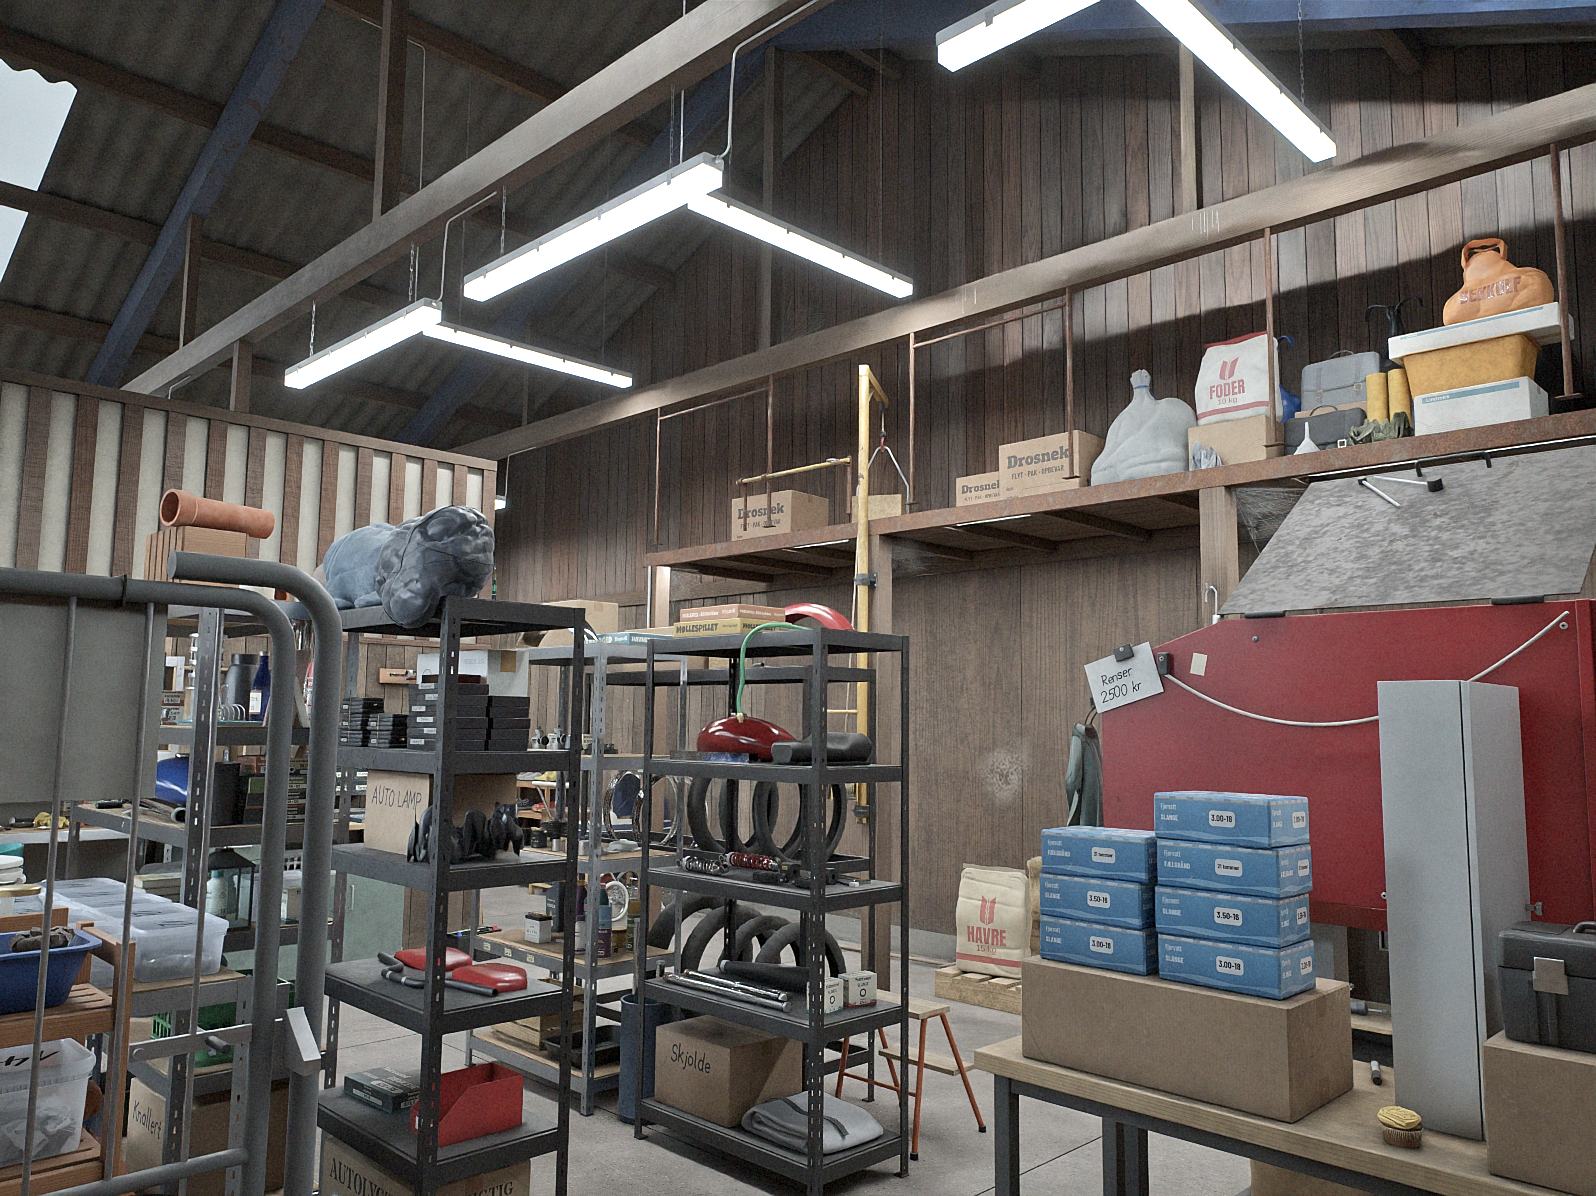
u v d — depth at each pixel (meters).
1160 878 2.266
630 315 10.382
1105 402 6.886
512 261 4.603
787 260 8.982
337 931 3.407
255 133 7.505
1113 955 2.321
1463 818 2.010
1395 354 4.768
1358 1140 1.946
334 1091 3.186
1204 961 2.187
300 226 8.489
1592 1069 1.722
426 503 7.560
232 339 6.828
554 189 8.764
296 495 6.961
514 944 4.845
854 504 6.921
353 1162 2.972
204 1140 3.196
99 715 1.530
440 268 9.227
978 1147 4.090
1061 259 5.830
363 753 3.056
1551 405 4.672
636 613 9.976
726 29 3.741
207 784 1.600
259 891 1.642
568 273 9.121
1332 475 5.126
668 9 7.579
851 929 7.945
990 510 5.949
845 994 3.841
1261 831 2.130
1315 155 4.771
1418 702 2.076
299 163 7.985
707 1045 3.977
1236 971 2.142
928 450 7.818
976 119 7.766
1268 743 2.657
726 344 9.420
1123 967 2.304
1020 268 6.004
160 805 3.429
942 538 6.978
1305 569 2.795
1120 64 7.008
